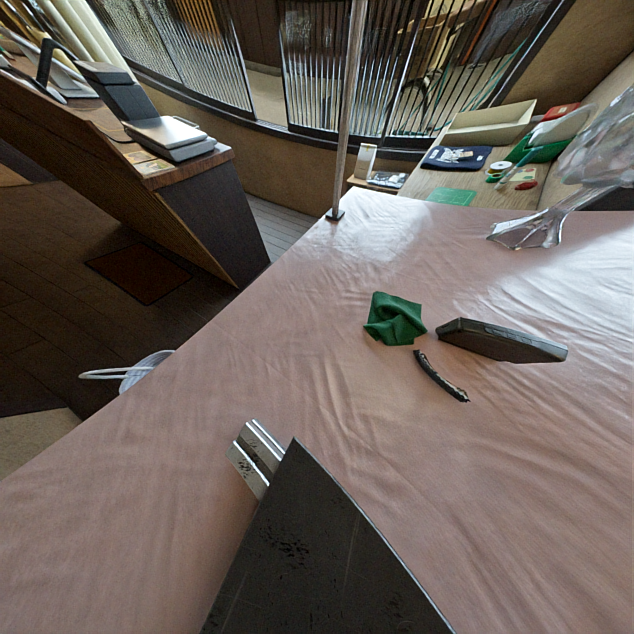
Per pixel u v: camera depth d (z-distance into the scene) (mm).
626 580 216
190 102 2076
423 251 461
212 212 1037
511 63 1037
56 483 256
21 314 1480
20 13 2226
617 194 510
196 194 938
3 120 1230
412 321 325
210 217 1039
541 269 406
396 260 447
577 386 289
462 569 207
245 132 1905
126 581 215
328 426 259
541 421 266
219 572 209
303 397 280
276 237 1982
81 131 733
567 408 275
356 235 512
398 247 475
